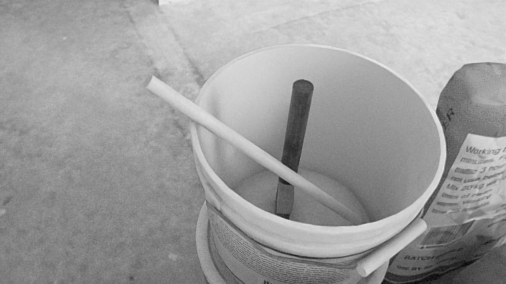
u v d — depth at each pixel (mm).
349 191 740
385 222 422
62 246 912
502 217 766
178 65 1318
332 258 469
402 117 584
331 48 596
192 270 902
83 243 921
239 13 1518
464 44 1503
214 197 465
